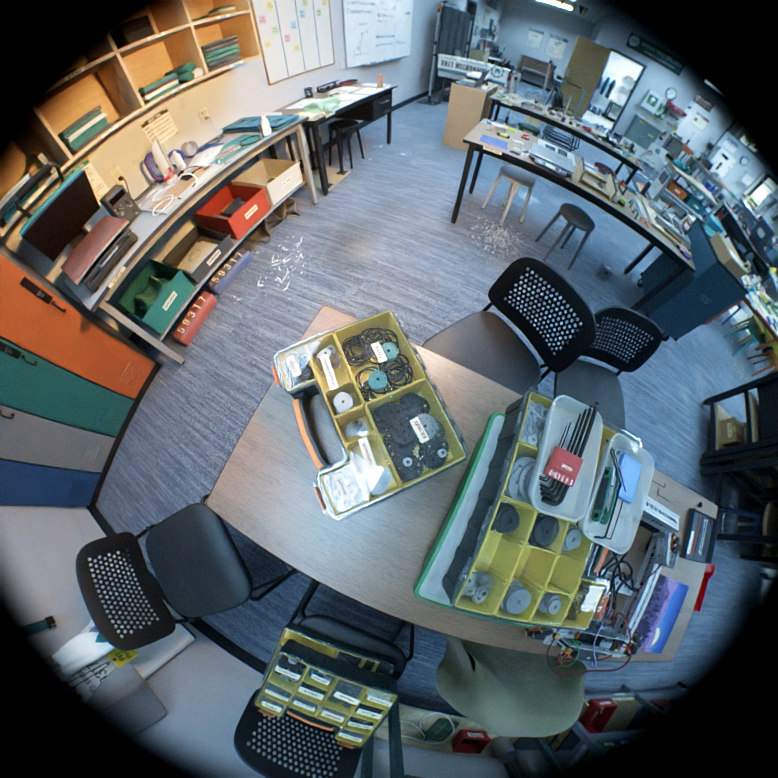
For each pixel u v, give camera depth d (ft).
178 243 4.843
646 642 1.292
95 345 3.168
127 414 4.439
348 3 3.534
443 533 1.534
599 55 7.631
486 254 6.048
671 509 1.839
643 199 3.899
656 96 7.520
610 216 7.259
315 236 6.213
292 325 5.321
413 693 2.898
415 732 2.093
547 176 4.054
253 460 2.115
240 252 5.768
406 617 1.684
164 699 1.322
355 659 2.073
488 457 2.126
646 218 3.610
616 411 3.192
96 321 3.244
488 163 7.837
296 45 3.823
